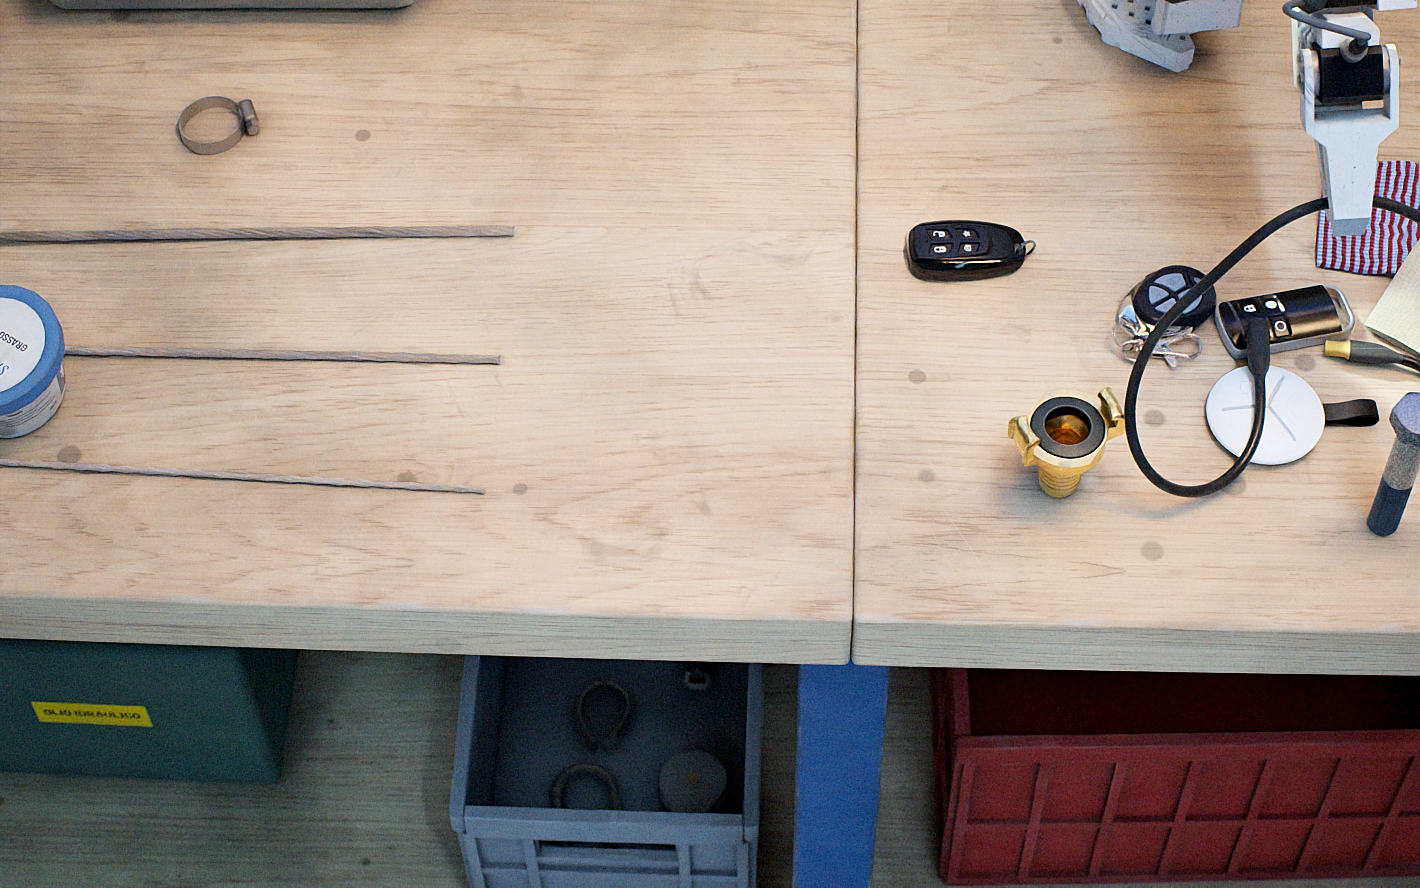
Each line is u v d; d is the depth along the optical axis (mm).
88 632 1213
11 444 1238
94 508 1215
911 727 1970
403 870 1904
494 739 1929
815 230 1309
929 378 1253
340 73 1381
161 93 1375
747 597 1181
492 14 1405
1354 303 1277
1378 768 1750
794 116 1356
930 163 1335
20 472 1228
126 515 1212
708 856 1799
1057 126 1350
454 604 1181
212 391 1255
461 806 1756
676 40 1391
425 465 1227
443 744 1967
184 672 1802
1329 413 1230
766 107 1360
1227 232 1305
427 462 1228
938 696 1964
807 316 1277
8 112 1370
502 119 1358
